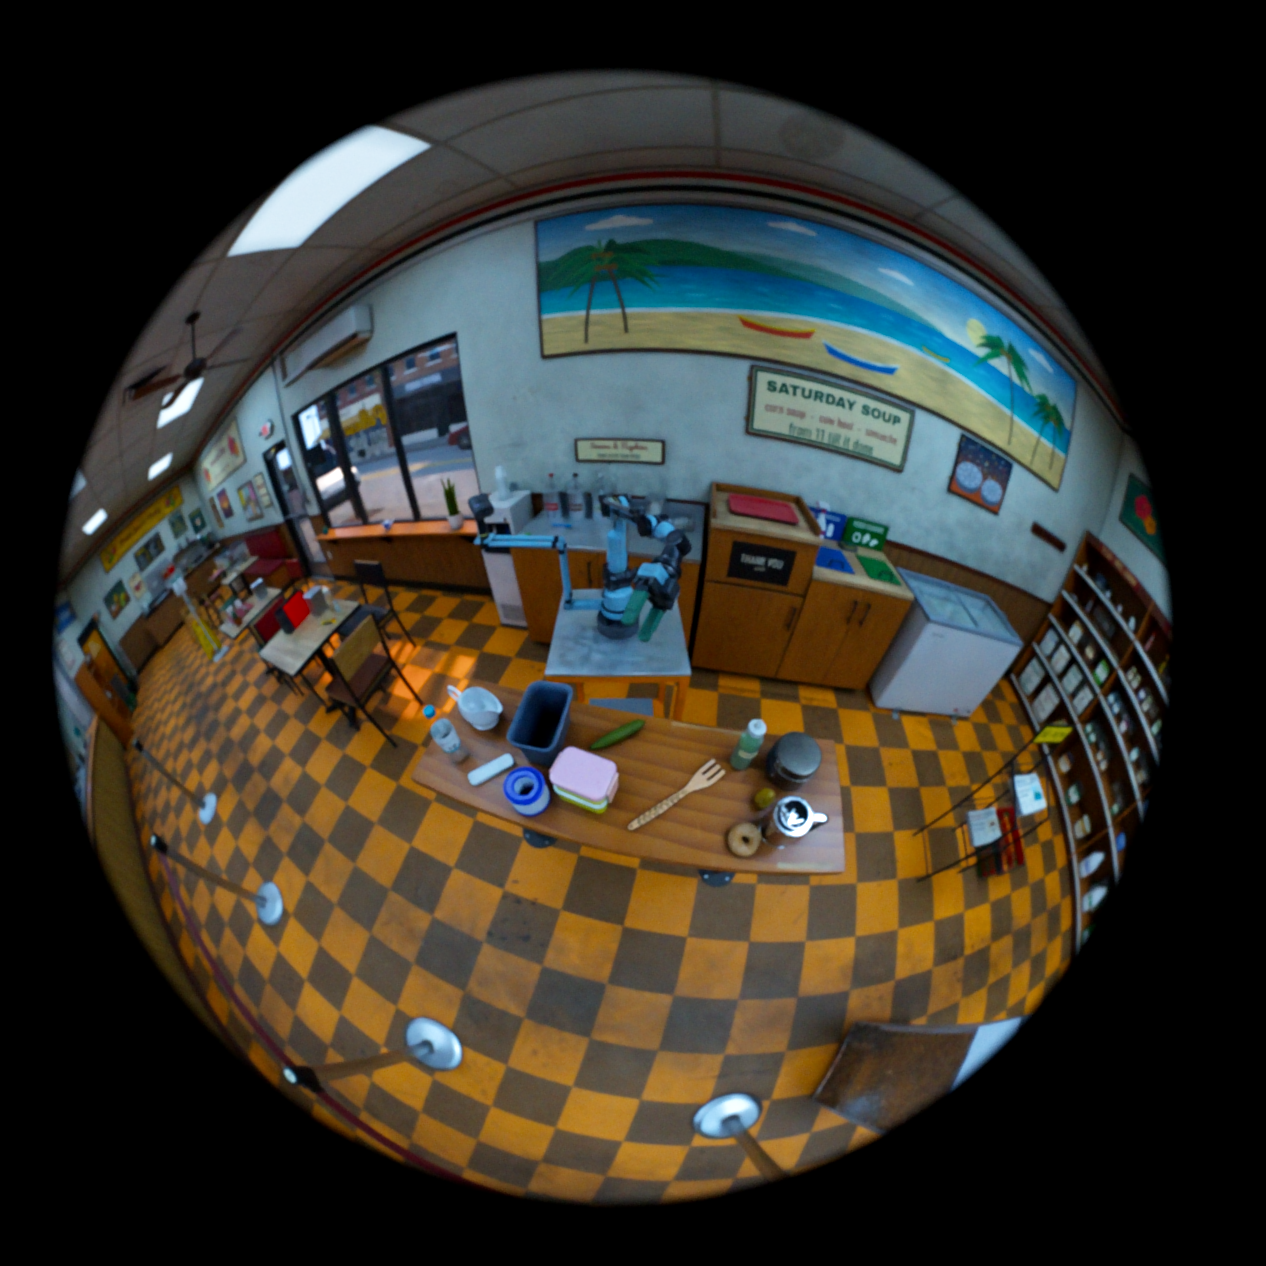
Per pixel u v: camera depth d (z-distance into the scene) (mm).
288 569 2575
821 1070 440
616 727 996
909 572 1831
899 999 592
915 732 1816
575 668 1148
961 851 1085
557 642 1245
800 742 805
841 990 775
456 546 2884
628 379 1705
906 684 1786
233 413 2073
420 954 1018
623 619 657
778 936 1091
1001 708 1764
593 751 938
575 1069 648
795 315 1157
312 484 2785
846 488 1750
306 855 1266
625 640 1242
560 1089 550
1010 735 1539
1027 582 1420
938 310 690
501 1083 538
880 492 1671
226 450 2528
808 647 1959
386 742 1968
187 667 2470
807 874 636
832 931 1038
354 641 1554
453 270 1251
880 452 1501
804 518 1739
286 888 1053
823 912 1129
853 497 1769
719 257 1034
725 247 976
